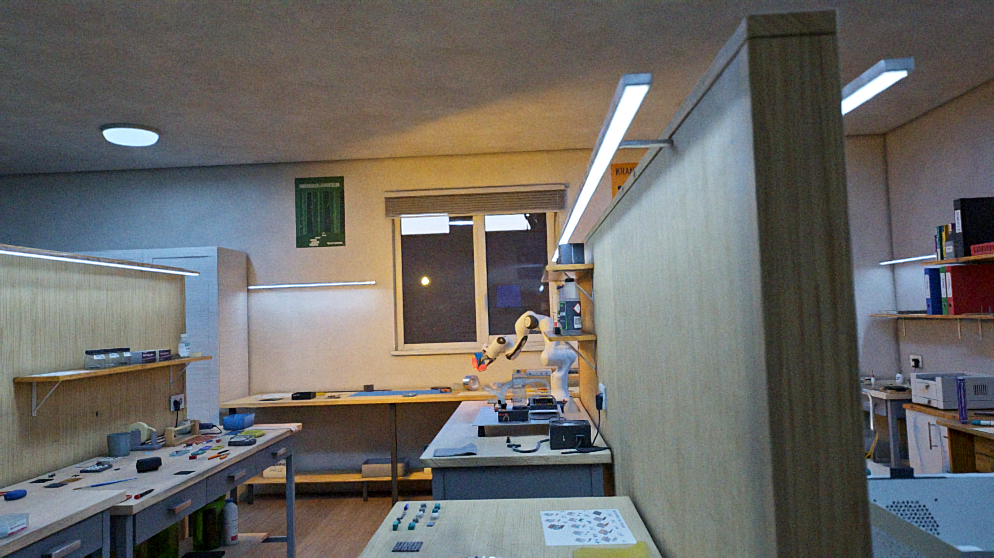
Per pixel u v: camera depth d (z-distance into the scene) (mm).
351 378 6059
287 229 6159
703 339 1180
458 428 3266
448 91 4398
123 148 5524
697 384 1236
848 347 856
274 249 6155
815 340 859
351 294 6099
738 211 960
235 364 5840
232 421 4163
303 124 5021
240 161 6093
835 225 865
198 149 5632
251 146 5592
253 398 5707
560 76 4195
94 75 3922
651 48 3802
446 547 1716
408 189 6124
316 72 3985
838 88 874
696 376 1241
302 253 6140
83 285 3432
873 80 1007
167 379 4182
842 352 856
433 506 2091
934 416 4534
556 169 6069
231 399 5738
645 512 1886
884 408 5022
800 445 853
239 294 5973
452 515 1989
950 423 3923
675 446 1450
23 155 5644
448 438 3007
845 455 850
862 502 846
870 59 4110
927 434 4623
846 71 4305
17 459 2959
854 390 853
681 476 1403
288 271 6138
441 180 6114
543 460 2586
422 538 1792
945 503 1316
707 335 1152
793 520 848
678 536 1457
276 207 6175
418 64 3913
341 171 6163
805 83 876
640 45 3753
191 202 6215
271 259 6151
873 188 5925
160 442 3820
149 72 3902
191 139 5324
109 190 6259
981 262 4751
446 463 2603
